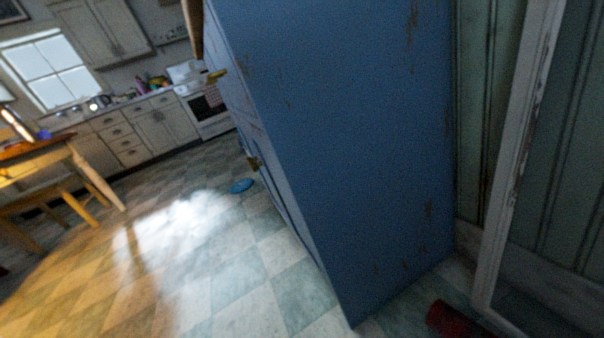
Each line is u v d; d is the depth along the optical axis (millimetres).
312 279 767
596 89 273
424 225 575
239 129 858
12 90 2905
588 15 261
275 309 717
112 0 2792
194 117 3257
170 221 1514
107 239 1599
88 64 2878
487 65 401
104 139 2969
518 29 340
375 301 596
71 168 1977
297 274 805
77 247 1652
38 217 2871
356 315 581
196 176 2174
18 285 1442
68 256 1570
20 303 1249
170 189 2094
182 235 1304
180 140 3338
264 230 1089
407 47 384
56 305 1122
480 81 419
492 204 424
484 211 541
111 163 3089
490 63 392
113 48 2928
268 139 343
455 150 536
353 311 570
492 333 458
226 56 325
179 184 2134
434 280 634
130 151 3117
